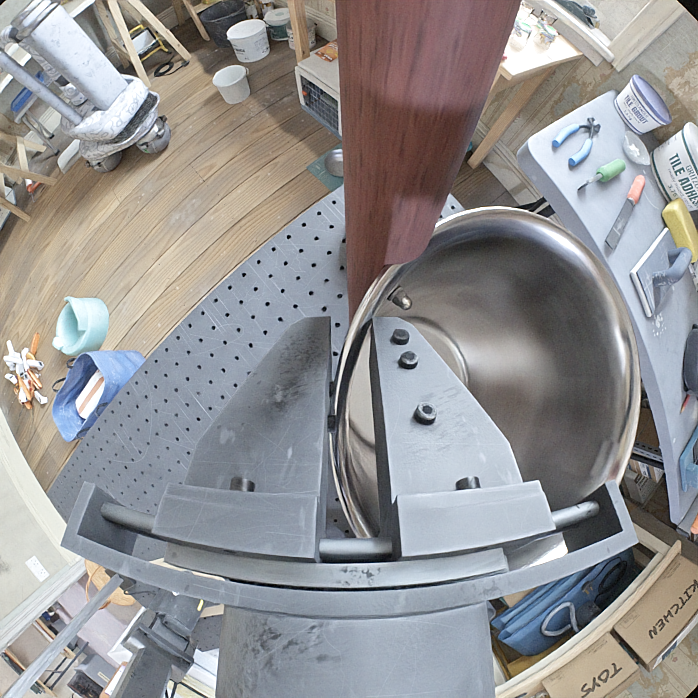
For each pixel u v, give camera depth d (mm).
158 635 227
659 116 258
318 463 66
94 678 998
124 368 968
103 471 373
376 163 60
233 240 1138
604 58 308
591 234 374
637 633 354
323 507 70
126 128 806
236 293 362
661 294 360
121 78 627
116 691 109
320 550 55
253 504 52
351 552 55
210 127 1111
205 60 1085
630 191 354
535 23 345
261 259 360
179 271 1143
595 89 429
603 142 363
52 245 1130
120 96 665
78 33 314
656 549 542
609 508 50
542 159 368
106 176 1117
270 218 1134
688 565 374
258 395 82
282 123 1114
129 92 673
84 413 931
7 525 797
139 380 366
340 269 372
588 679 345
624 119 353
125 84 664
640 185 343
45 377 1162
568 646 519
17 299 1142
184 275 1143
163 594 325
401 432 73
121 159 1113
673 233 356
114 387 897
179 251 1139
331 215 357
